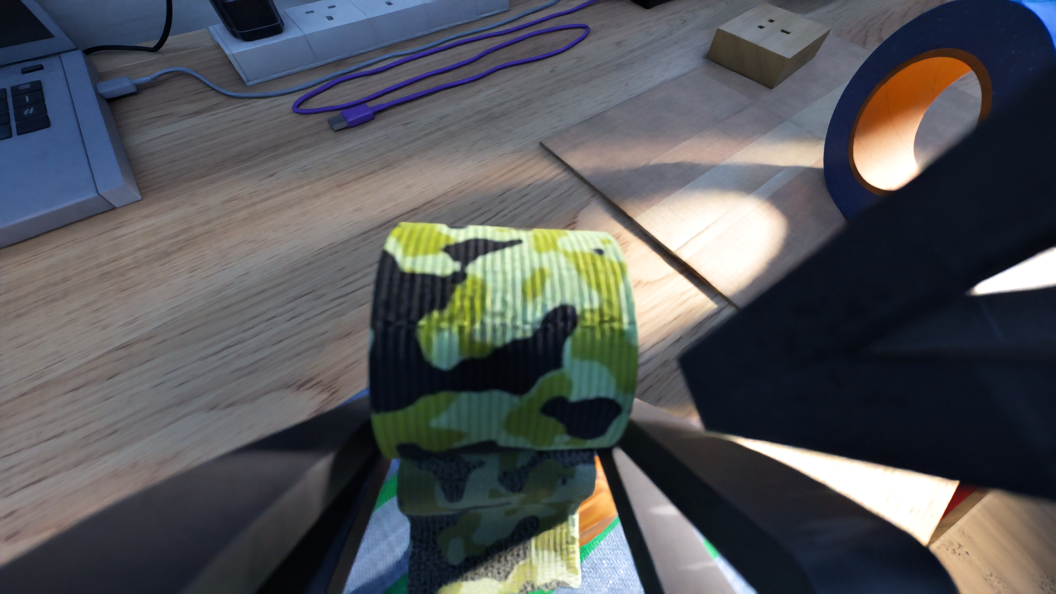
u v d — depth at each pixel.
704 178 0.300
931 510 0.182
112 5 0.368
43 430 0.182
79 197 0.244
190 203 0.264
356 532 0.077
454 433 0.072
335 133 0.313
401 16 0.382
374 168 0.293
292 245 0.249
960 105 0.378
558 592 0.157
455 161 0.301
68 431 0.183
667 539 0.079
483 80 0.367
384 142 0.310
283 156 0.295
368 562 0.159
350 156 0.299
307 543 0.071
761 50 0.363
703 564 0.076
